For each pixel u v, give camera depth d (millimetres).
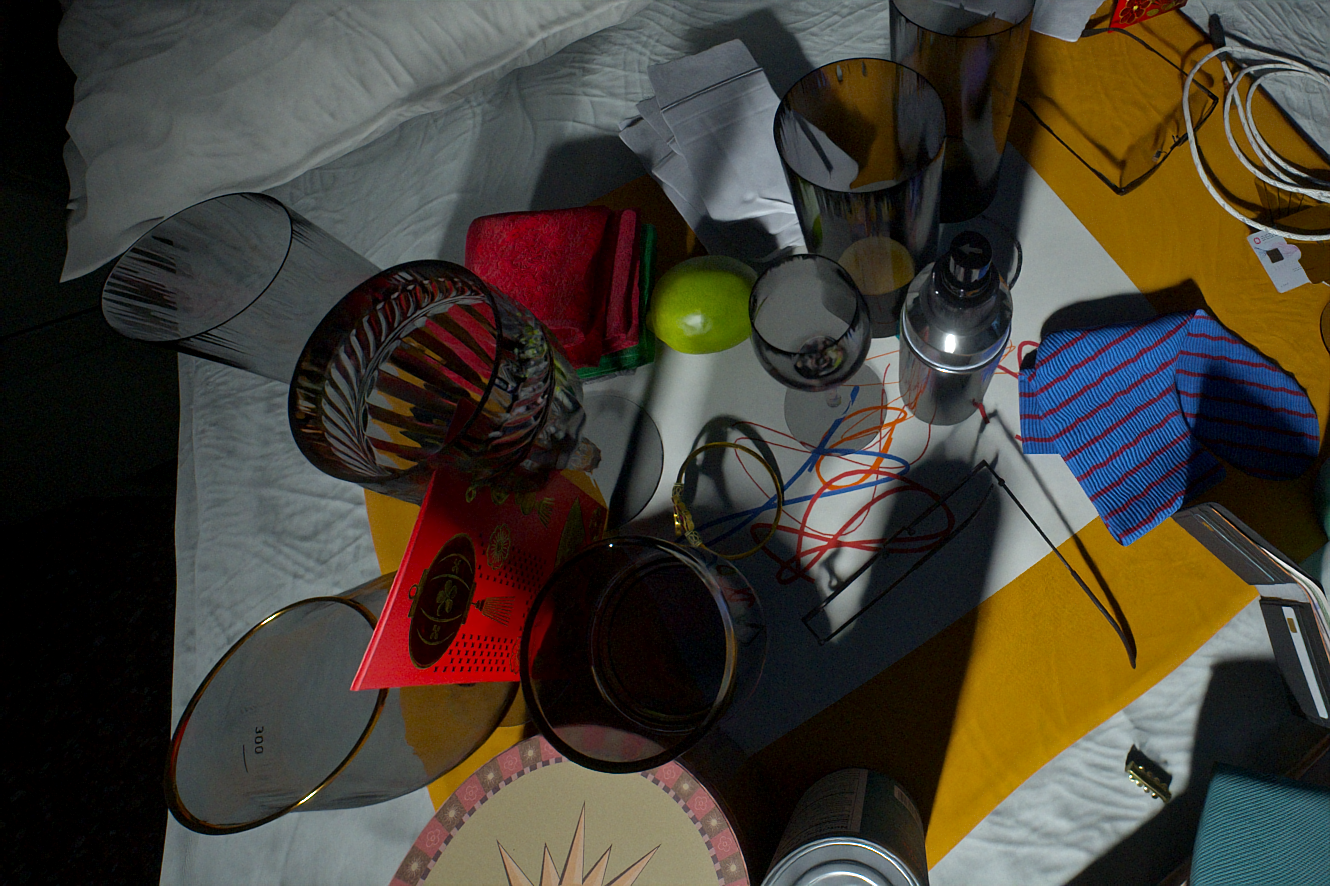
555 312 345
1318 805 263
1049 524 351
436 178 453
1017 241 429
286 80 359
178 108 342
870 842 203
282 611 200
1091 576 338
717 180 409
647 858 224
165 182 347
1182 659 318
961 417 362
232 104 351
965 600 333
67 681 727
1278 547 343
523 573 248
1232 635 326
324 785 179
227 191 355
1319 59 525
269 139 364
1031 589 336
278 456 361
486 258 365
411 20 381
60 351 546
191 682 322
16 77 482
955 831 282
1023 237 430
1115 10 496
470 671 208
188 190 352
